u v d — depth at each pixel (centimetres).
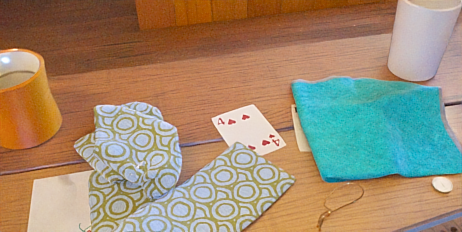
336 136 57.4
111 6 241.4
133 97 64.9
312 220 49.5
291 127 60.0
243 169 54.0
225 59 71.2
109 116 55.8
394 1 240.7
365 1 238.2
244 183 52.6
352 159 54.5
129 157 51.4
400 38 63.7
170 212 49.0
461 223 46.0
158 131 54.1
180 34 220.6
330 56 71.4
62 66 203.1
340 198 51.6
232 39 216.8
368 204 50.9
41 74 54.7
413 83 62.7
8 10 239.8
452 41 73.9
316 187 52.8
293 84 64.6
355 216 49.8
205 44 214.0
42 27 227.1
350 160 54.4
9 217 50.4
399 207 50.6
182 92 65.5
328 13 232.7
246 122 60.7
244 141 58.2
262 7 228.6
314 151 55.1
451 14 59.2
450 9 58.6
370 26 223.3
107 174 52.1
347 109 59.4
